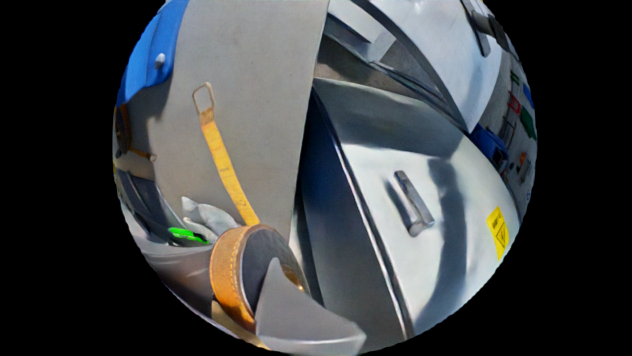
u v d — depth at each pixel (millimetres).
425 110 863
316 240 522
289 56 152
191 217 236
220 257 61
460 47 202
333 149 418
